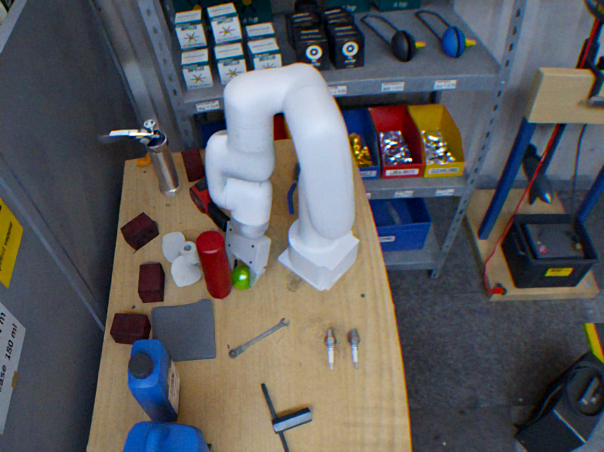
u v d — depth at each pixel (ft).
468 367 4.272
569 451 2.815
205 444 2.216
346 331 2.651
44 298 2.930
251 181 2.478
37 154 2.914
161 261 3.576
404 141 4.005
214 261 2.679
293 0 3.807
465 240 4.863
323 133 1.660
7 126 2.579
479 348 4.273
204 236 2.681
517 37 2.046
